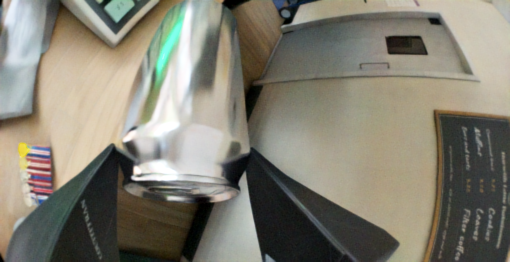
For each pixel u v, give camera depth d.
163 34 0.085
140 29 0.219
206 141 0.063
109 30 0.160
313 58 1.727
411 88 0.985
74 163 0.156
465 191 0.510
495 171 0.394
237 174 0.077
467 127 0.627
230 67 0.089
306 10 2.232
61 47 0.124
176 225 1.219
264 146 1.399
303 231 0.055
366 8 1.640
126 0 0.161
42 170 0.109
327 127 1.207
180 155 0.058
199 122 0.063
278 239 0.067
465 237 0.392
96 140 0.185
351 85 1.268
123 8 0.162
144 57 0.082
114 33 0.168
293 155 1.235
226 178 0.069
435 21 1.103
